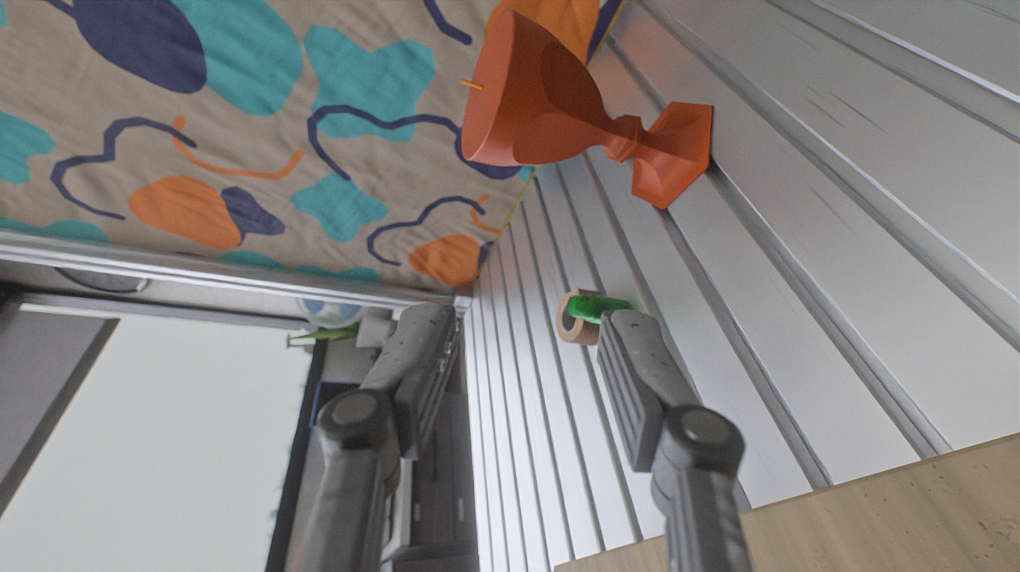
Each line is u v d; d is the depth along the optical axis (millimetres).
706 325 246
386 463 66
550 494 372
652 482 68
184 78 399
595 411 332
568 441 360
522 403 461
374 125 461
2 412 1287
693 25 301
